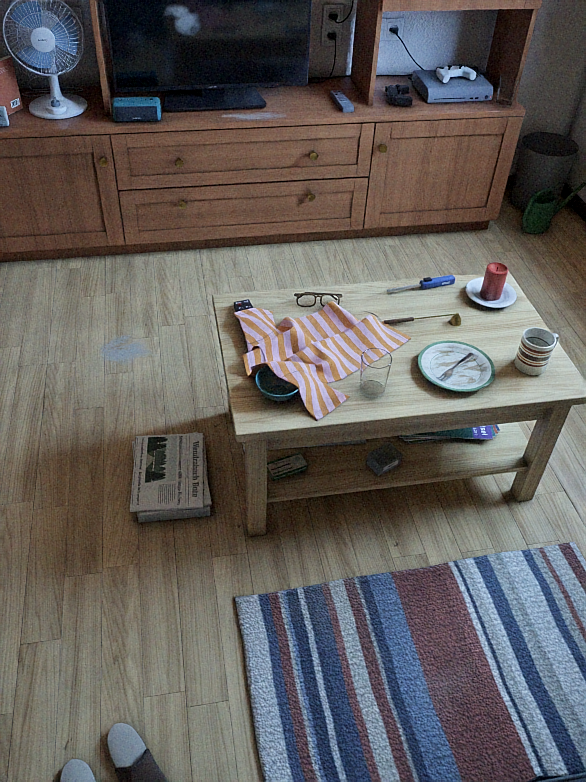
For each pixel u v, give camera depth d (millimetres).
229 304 2016
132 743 1568
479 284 2105
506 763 1572
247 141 2701
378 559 1950
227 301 2026
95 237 2859
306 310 2008
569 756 1587
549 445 1948
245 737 1602
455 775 1551
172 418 2310
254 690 1670
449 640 1781
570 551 1980
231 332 1926
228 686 1684
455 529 2031
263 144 2728
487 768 1563
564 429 2332
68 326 2632
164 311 2715
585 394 1795
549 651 1768
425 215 3065
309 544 1978
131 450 2205
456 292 2095
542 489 2147
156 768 1504
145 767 1490
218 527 2009
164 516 2006
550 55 3115
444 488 2137
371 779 1540
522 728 1630
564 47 3102
